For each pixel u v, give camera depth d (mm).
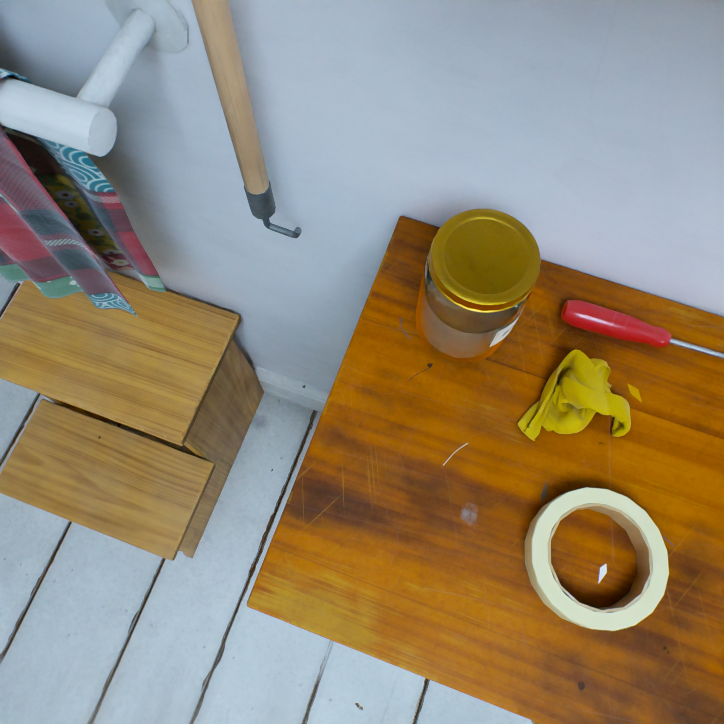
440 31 407
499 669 480
